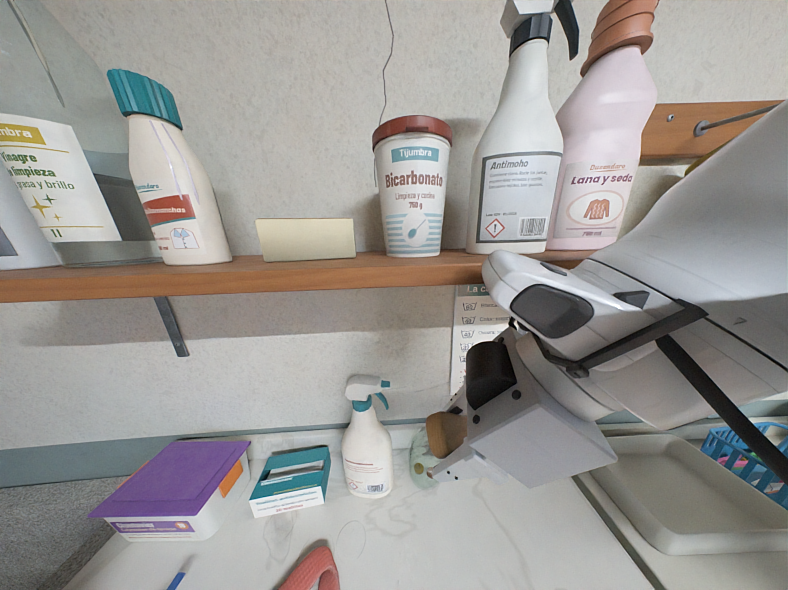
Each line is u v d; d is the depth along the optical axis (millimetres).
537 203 223
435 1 280
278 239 224
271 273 172
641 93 214
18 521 461
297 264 206
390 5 279
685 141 329
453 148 332
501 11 286
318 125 314
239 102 302
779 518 367
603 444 112
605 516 405
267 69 292
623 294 91
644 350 86
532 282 96
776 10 303
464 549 338
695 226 86
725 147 92
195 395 448
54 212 203
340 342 427
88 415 449
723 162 86
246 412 468
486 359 151
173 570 328
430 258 225
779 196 71
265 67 292
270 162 326
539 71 198
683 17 299
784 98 336
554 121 208
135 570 330
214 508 356
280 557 336
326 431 482
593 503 428
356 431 368
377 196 348
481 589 301
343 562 328
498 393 139
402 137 197
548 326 100
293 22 279
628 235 111
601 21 219
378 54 293
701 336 79
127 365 418
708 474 442
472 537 351
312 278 175
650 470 467
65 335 393
